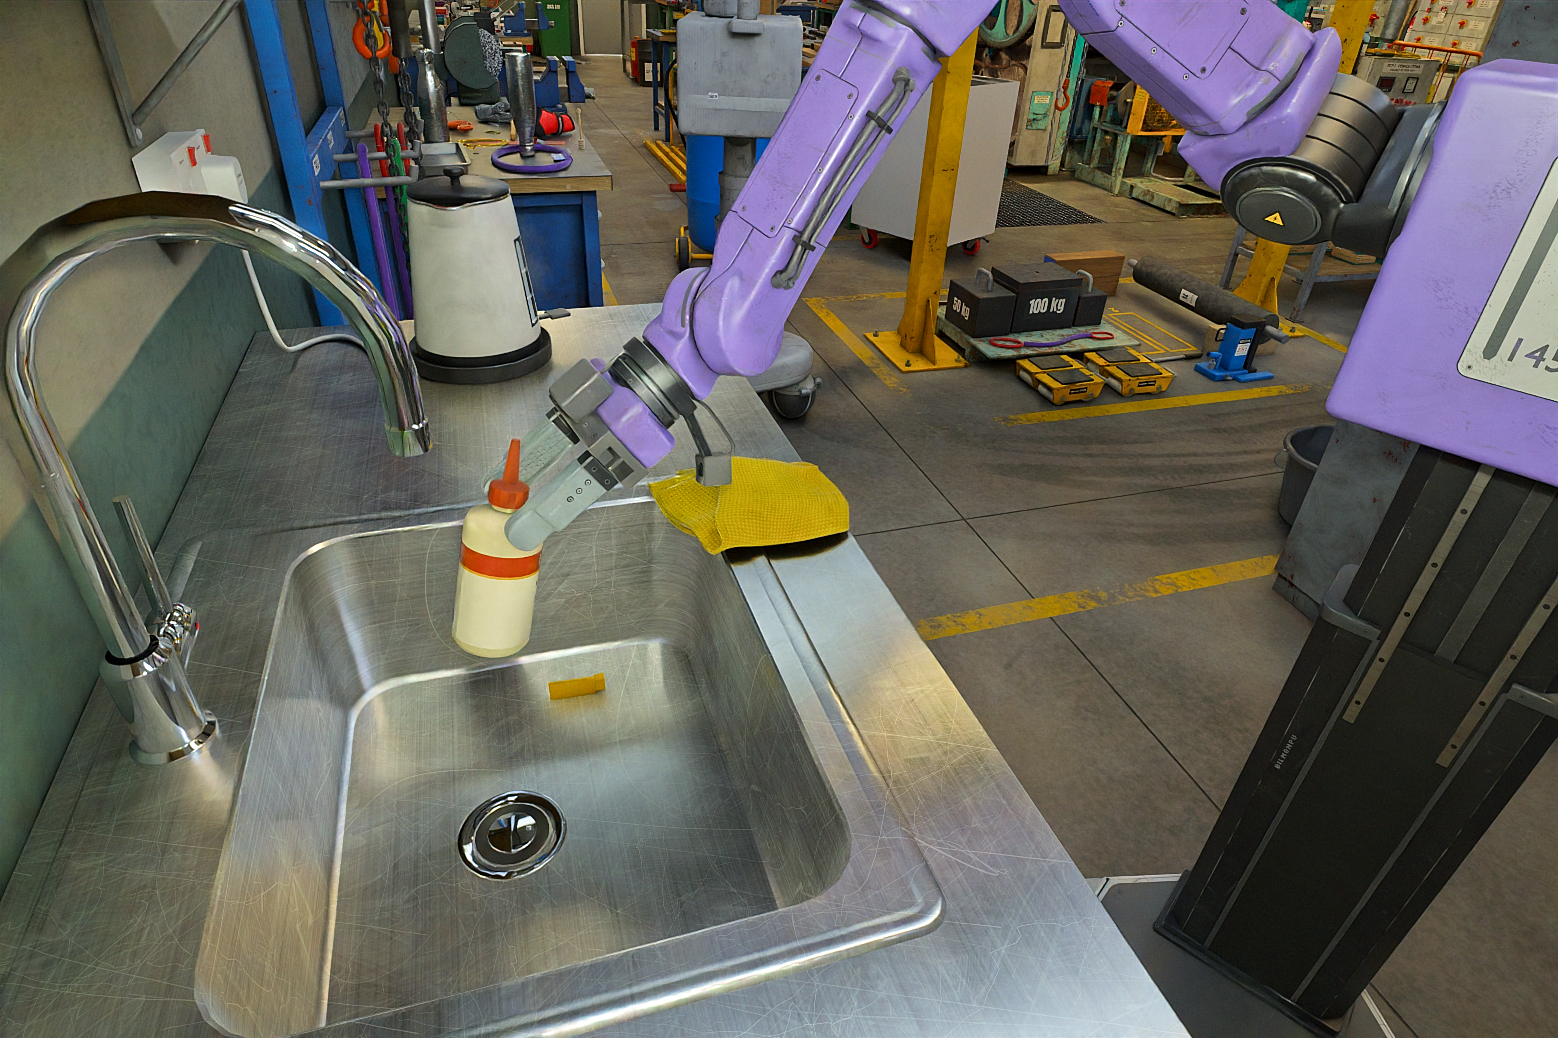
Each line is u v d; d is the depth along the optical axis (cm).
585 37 1222.6
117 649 53.3
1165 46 57.6
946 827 56.5
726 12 233.4
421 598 85.3
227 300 109.1
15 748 52.9
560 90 306.7
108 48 79.1
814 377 335.4
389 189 204.7
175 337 89.6
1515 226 54.4
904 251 481.6
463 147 237.8
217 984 47.7
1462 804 88.3
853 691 66.5
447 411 102.2
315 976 62.2
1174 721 190.9
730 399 107.9
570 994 46.2
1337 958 105.1
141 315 81.5
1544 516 74.9
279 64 136.8
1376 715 90.8
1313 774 98.0
